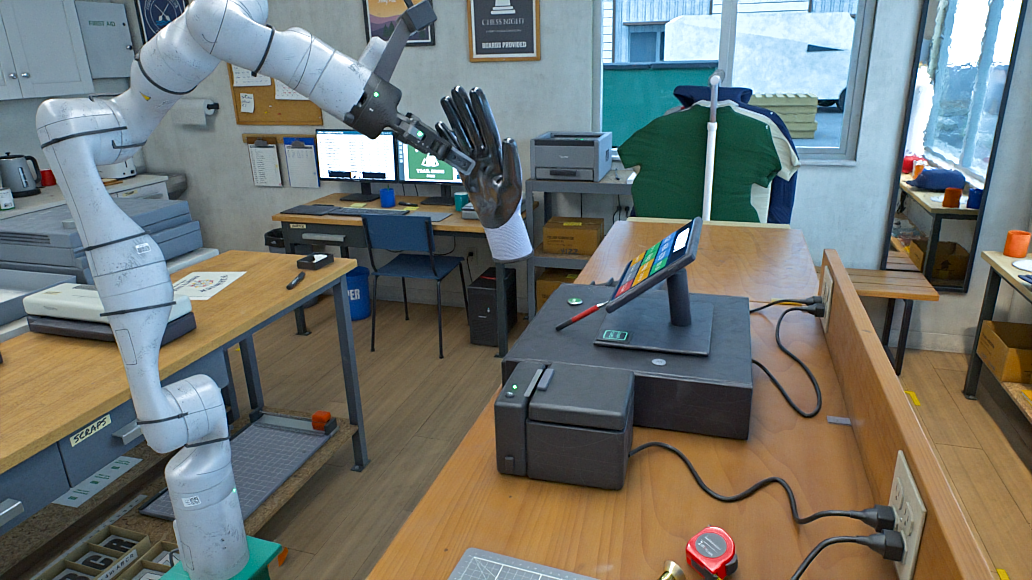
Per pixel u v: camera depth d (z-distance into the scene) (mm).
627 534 865
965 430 2853
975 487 2489
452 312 4292
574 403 930
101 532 2011
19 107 3903
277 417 2674
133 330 913
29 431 1370
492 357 3647
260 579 1106
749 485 955
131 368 925
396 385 3367
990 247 3358
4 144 3838
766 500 922
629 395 959
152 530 2079
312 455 2447
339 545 2278
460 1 3738
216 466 995
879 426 913
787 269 1863
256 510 2158
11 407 1467
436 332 3992
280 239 4206
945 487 706
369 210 3731
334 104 808
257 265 2422
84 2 4086
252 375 2721
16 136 3899
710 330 1208
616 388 968
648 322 1248
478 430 1111
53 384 1567
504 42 3732
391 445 2852
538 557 829
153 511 2135
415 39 3877
